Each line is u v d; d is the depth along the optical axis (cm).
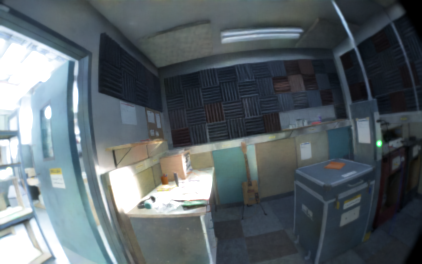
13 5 23.2
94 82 103.7
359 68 161.6
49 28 53.5
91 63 98.1
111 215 98.2
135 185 137.3
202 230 103.5
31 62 223.6
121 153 131.5
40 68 179.4
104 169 105.1
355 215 79.0
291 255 109.2
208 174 205.3
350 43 164.7
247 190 215.1
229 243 155.2
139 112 178.7
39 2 39.6
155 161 191.4
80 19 80.2
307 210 110.7
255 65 237.3
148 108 202.7
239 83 243.3
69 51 81.4
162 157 197.0
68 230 100.2
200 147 251.4
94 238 90.2
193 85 252.8
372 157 82.0
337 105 219.4
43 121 106.5
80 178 94.1
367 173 77.7
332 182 85.1
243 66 240.8
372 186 76.6
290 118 237.2
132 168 136.9
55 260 107.1
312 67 223.7
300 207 125.2
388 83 110.0
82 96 95.3
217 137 250.2
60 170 94.8
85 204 92.5
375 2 65.9
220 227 193.7
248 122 242.7
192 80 253.8
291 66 230.7
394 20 58.4
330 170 106.6
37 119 104.3
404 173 68.8
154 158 190.0
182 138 254.7
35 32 46.6
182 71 257.0
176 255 106.7
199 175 207.8
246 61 243.5
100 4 93.6
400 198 69.5
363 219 77.5
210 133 250.4
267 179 240.4
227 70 244.6
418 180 62.6
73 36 76.7
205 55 228.5
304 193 117.4
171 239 106.6
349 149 218.0
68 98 91.3
